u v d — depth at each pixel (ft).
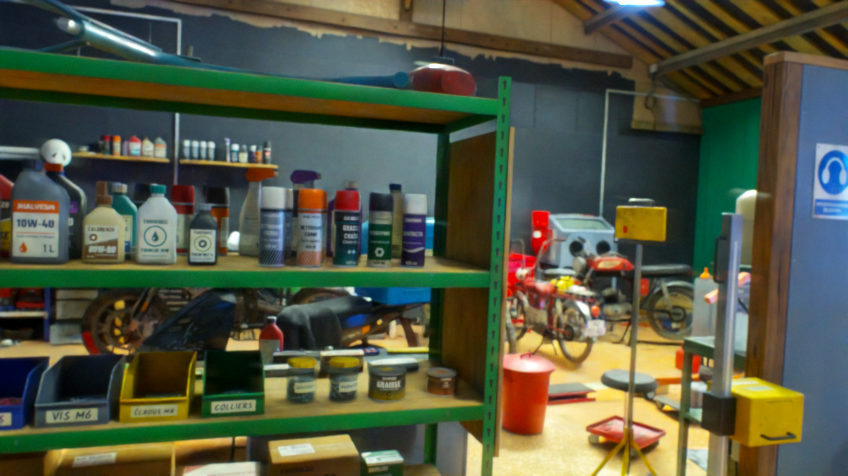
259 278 4.710
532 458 11.459
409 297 11.976
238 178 21.765
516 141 24.977
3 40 19.392
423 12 23.504
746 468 8.157
